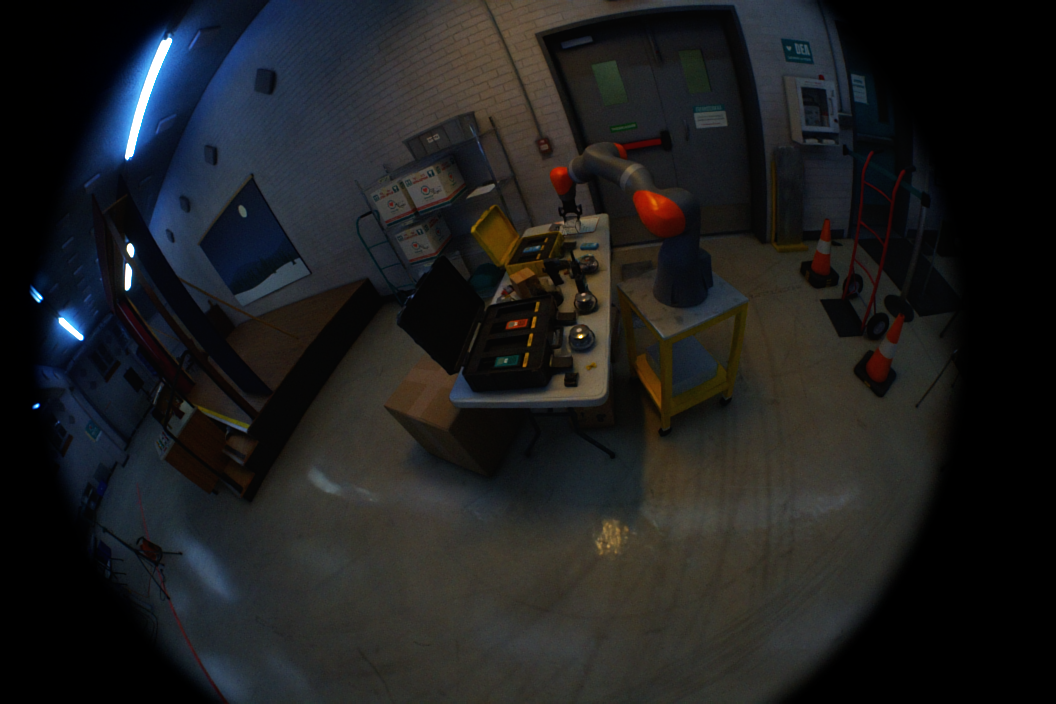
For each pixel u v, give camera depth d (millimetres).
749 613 692
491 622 1086
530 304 1368
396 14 1689
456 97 2206
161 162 2859
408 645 1055
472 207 2929
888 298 1206
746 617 686
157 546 1864
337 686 857
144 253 1686
